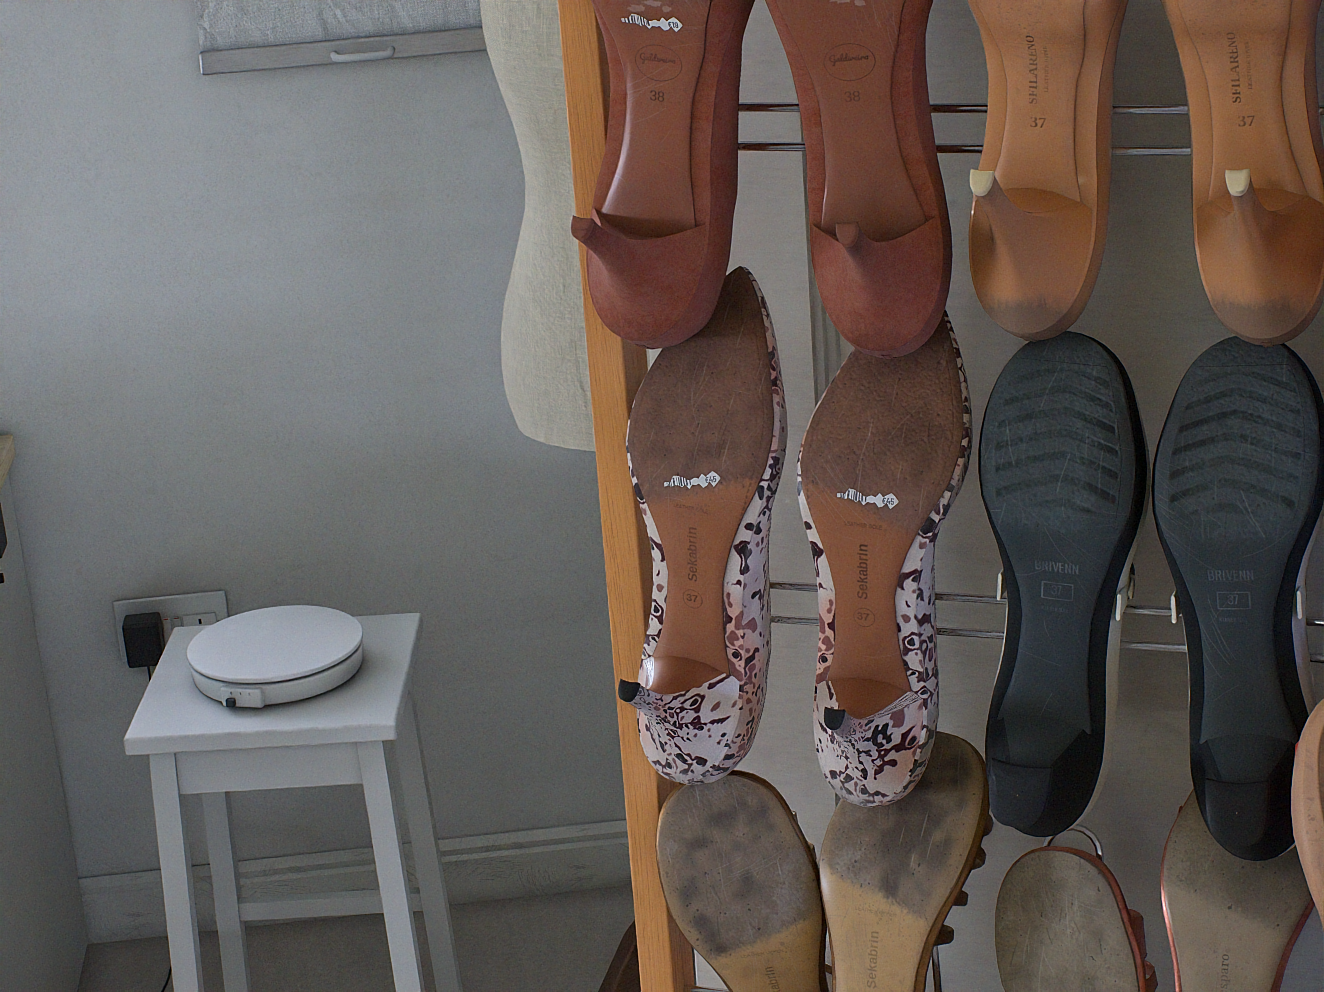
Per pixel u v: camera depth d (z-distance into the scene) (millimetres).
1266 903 1258
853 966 1332
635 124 1201
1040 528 1214
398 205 3227
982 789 1321
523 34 2716
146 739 2833
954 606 1402
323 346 3282
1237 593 1194
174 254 3223
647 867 1394
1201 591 1200
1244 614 1196
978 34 1283
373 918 3545
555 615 3442
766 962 1371
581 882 3571
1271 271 1106
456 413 3330
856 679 1274
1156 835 1413
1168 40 1254
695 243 1207
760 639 1304
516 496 3378
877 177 1172
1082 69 1126
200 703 2904
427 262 3256
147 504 3335
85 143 3164
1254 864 1268
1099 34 1110
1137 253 1298
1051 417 1212
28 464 3301
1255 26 1082
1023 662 1246
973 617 1401
